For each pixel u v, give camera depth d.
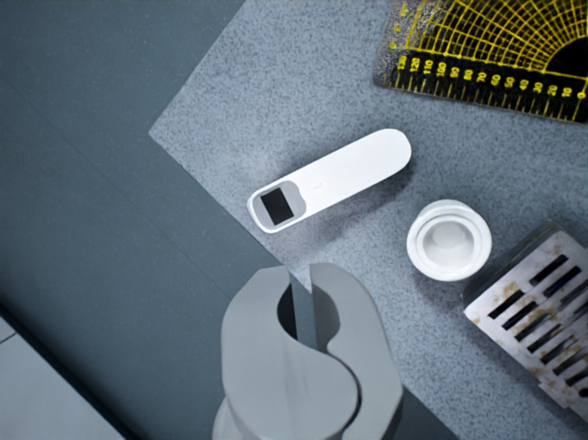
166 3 1.367
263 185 0.451
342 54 0.404
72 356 1.784
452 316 0.436
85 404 1.668
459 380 0.450
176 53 1.396
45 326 1.781
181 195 1.506
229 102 0.439
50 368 1.673
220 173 0.459
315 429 0.162
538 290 0.379
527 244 0.391
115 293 1.664
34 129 1.581
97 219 1.607
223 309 1.571
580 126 0.374
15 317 1.803
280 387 0.179
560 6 0.356
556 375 0.392
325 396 0.174
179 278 1.584
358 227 0.438
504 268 0.393
